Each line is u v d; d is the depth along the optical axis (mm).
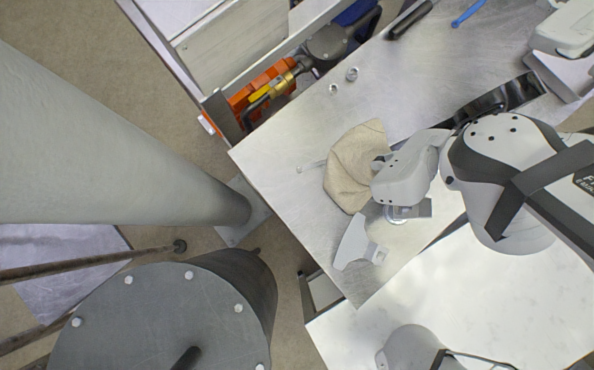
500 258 793
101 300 542
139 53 1705
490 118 350
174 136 1638
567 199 264
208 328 539
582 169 275
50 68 1679
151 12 447
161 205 528
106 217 419
